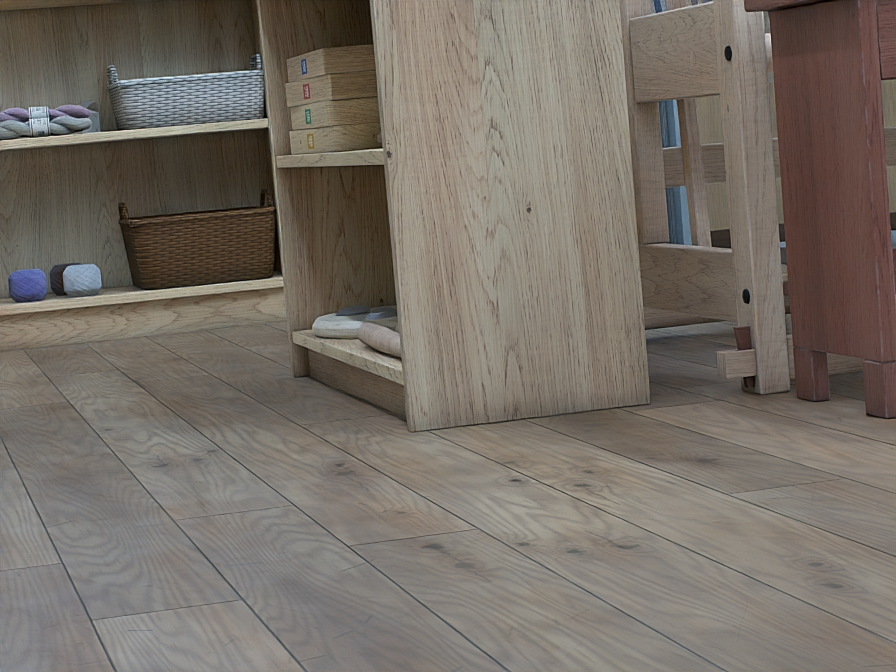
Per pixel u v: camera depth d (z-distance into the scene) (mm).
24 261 5150
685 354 3633
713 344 3749
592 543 2088
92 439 3193
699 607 1781
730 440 2656
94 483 2755
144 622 1908
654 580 1899
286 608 1915
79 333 4912
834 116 2766
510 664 1647
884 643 1613
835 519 2103
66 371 4271
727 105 3046
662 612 1775
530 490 2420
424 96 2941
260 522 2364
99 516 2497
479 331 2982
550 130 2988
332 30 3770
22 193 5139
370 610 1877
